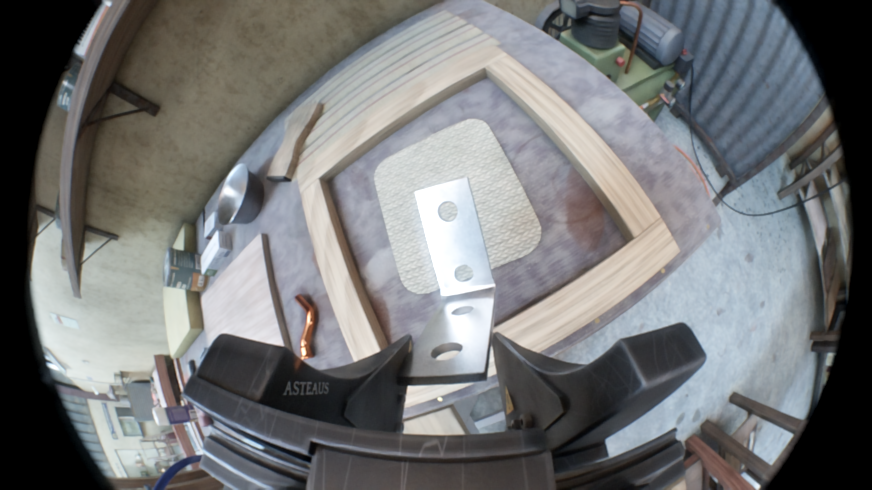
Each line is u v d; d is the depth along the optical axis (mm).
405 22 454
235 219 404
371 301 324
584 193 267
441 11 426
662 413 628
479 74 333
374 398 72
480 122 325
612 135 266
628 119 261
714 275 675
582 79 293
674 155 231
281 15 318
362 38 470
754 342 471
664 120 876
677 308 728
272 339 353
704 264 708
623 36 556
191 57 256
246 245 450
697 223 207
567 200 272
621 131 263
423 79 381
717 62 373
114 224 340
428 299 300
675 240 217
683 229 214
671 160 232
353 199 369
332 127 426
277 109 520
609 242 247
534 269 269
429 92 340
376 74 427
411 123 366
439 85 338
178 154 412
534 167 292
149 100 241
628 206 225
